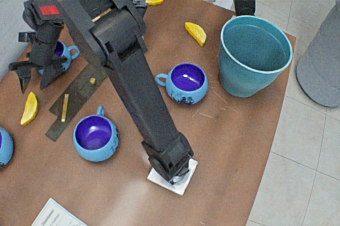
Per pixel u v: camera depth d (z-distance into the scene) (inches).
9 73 29.26
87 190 23.86
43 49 22.42
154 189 24.36
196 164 25.27
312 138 66.76
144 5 25.65
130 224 22.73
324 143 66.24
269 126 27.99
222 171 25.49
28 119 26.08
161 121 18.41
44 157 24.97
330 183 61.00
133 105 16.64
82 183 24.13
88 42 13.02
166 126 18.92
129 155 25.72
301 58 73.11
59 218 22.22
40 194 23.24
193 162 25.34
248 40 28.97
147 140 19.77
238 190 24.69
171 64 30.92
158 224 22.89
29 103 26.96
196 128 27.43
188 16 34.78
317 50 62.21
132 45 15.26
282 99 29.67
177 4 35.79
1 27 25.72
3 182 23.29
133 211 23.29
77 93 28.50
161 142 19.10
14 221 21.59
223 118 28.12
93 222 22.54
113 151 24.40
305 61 68.98
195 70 29.09
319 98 68.79
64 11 12.40
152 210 23.45
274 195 59.40
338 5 51.44
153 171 24.72
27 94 28.08
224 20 34.89
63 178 24.19
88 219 22.62
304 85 71.08
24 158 24.72
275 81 30.77
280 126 67.88
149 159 20.78
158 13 34.73
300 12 90.46
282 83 30.71
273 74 23.71
